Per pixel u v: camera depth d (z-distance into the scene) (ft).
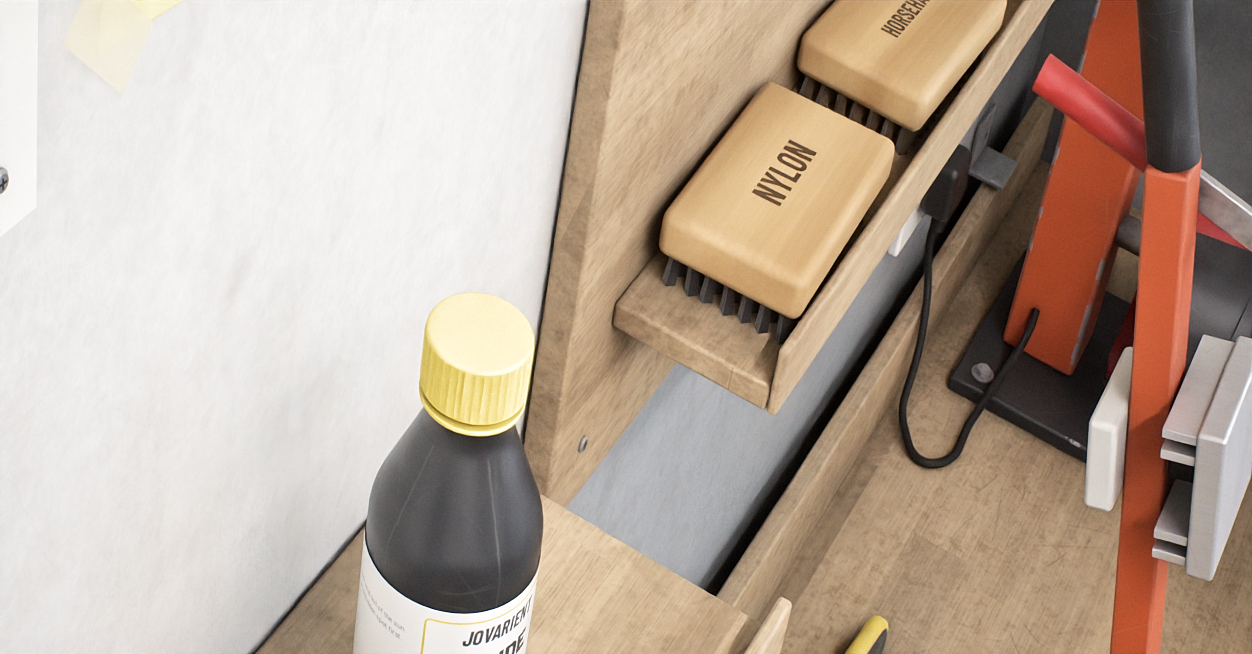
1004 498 5.119
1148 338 3.081
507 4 2.532
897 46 3.502
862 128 3.315
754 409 4.405
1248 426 3.161
